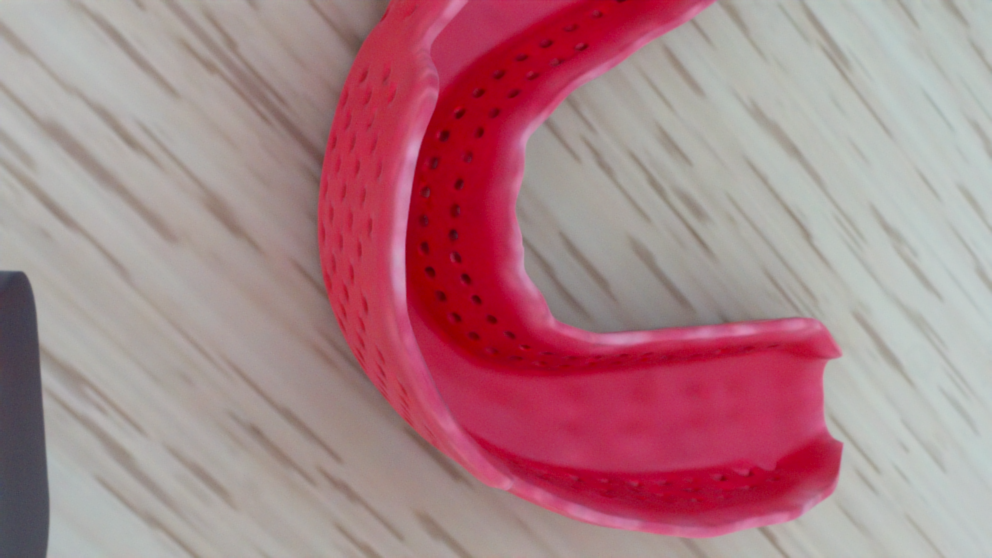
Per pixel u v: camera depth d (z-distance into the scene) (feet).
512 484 0.525
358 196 0.514
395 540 0.580
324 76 0.553
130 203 0.530
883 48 0.650
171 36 0.530
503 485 0.517
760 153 0.630
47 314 0.522
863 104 0.648
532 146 0.589
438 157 0.554
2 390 0.426
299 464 0.562
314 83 0.552
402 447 0.578
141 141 0.529
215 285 0.544
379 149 0.505
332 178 0.537
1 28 0.508
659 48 0.607
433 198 0.553
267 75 0.545
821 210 0.644
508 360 0.575
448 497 0.587
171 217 0.536
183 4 0.531
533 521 0.603
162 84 0.531
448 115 0.557
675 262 0.618
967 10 0.666
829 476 0.624
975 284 0.680
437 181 0.552
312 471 0.564
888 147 0.655
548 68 0.559
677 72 0.611
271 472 0.558
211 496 0.550
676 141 0.614
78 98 0.520
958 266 0.676
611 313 0.609
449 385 0.575
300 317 0.558
